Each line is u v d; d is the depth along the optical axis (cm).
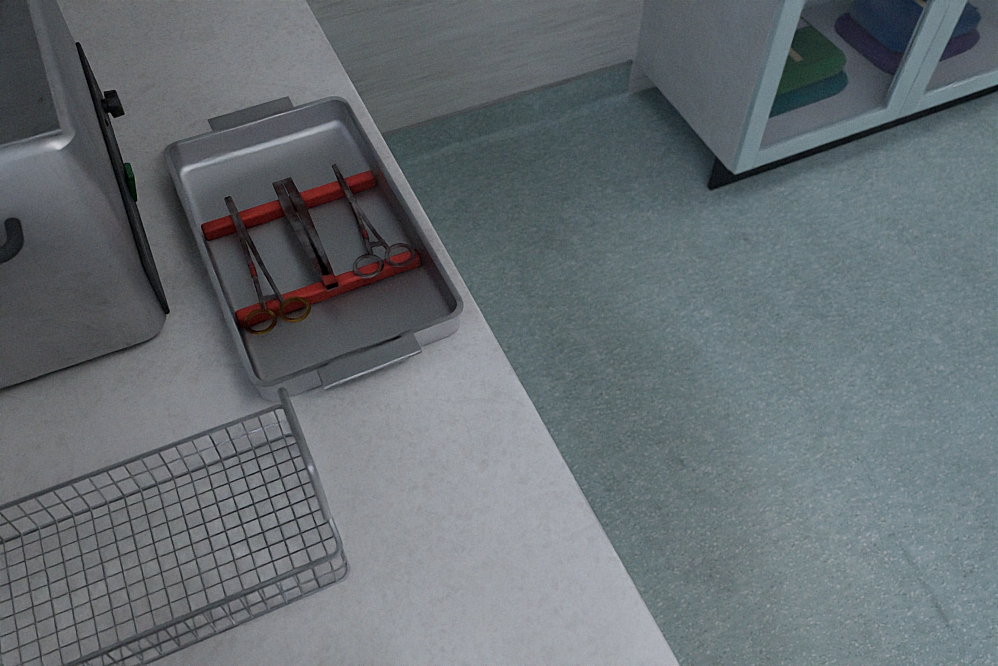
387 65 193.1
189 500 66.6
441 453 69.1
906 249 201.8
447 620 61.6
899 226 205.8
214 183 85.5
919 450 172.1
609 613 62.0
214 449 69.1
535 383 180.1
